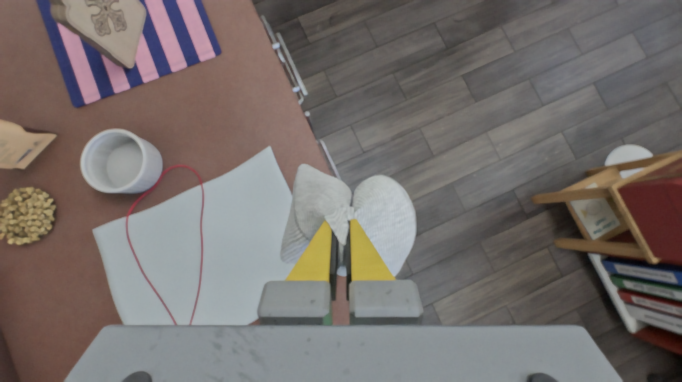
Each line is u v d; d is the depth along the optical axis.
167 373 0.060
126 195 0.447
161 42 0.470
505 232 1.357
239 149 0.458
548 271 1.344
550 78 1.438
